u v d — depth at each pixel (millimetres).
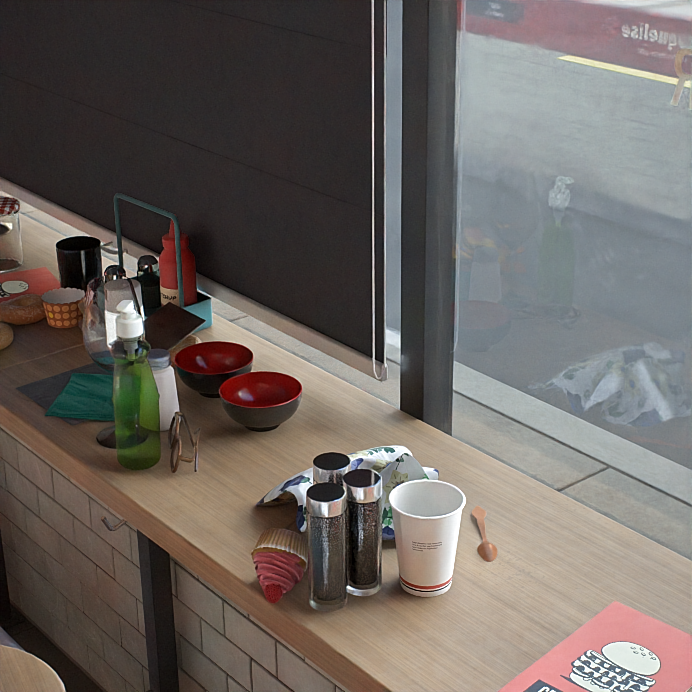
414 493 1586
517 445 3899
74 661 3011
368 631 1507
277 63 1973
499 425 4011
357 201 1914
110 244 2480
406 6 1762
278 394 1983
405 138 1832
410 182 1847
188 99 2181
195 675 2552
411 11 1757
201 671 2528
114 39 2309
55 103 2531
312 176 1980
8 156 2746
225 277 2233
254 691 2386
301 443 1901
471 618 1526
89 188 2516
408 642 1488
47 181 2641
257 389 1988
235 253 2191
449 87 1797
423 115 1792
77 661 2990
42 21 2489
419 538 1526
